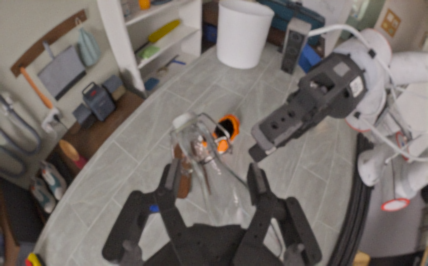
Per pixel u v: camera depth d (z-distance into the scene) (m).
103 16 0.619
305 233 0.085
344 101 0.134
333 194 0.446
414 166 0.167
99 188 0.439
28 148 0.580
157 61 1.286
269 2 0.814
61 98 0.707
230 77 0.690
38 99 0.554
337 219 0.400
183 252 0.071
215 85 0.661
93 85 0.799
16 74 0.345
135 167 0.482
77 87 0.781
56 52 0.528
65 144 0.717
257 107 0.612
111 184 0.450
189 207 0.433
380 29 1.170
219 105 0.609
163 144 0.524
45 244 0.299
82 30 0.557
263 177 0.139
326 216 0.410
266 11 0.565
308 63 0.164
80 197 0.416
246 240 0.080
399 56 0.136
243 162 0.503
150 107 0.597
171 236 0.081
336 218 0.402
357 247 0.310
